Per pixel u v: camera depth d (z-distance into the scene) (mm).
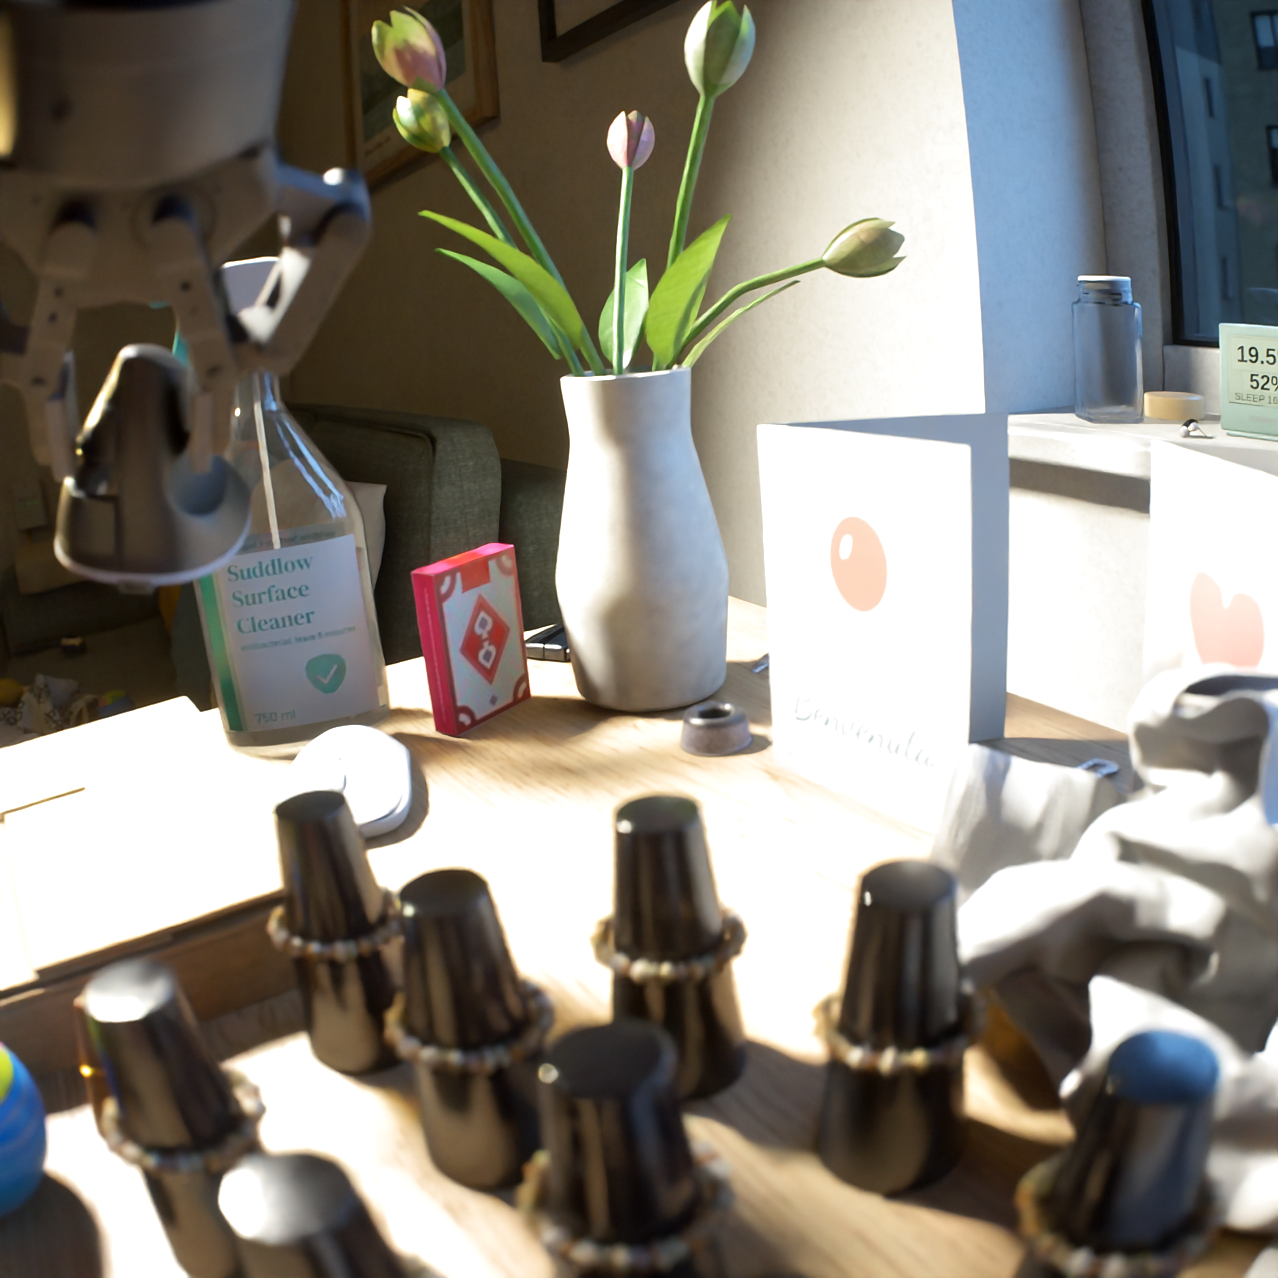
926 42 688
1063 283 771
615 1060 188
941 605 403
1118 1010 241
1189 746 313
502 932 256
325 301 270
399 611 1152
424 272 1687
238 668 559
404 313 1815
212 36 176
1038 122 723
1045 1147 254
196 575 328
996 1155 255
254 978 346
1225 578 330
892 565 420
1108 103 737
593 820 476
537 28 1180
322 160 2128
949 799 372
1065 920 262
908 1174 244
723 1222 191
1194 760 320
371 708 591
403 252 1760
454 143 1474
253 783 438
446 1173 263
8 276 2278
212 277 266
